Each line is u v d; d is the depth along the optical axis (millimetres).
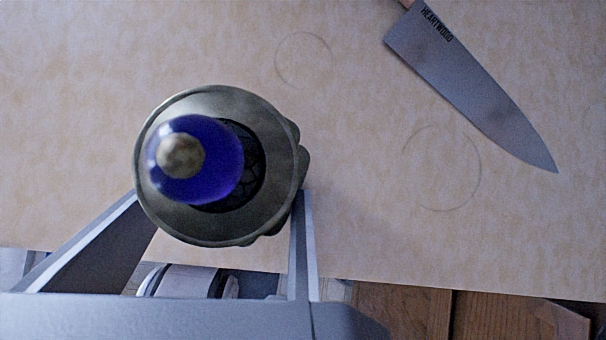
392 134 181
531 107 195
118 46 163
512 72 194
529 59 196
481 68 183
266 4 175
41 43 158
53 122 157
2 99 154
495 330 360
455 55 181
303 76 176
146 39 165
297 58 176
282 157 88
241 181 80
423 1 177
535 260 190
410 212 180
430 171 183
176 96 85
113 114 161
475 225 185
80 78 159
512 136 188
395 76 183
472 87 183
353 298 945
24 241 152
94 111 159
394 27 177
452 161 185
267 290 890
